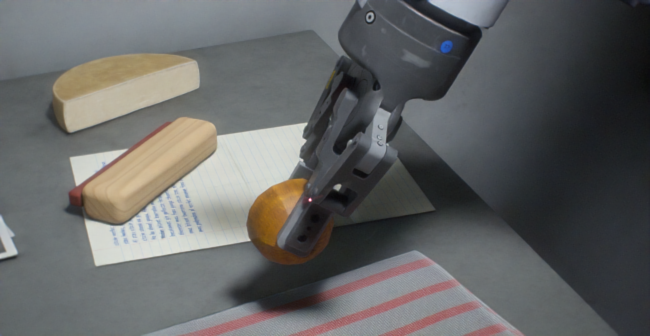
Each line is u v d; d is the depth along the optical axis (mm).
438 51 782
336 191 806
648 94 1561
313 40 1326
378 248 970
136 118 1179
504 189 1546
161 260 965
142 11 1307
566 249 1615
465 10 770
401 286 909
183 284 935
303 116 1172
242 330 873
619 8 1498
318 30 1381
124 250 976
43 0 1269
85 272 953
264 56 1294
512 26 1459
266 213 849
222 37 1347
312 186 817
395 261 942
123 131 1156
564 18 1478
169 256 969
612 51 1519
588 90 1530
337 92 836
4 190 1067
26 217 1027
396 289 906
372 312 886
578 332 869
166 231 999
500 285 921
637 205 1625
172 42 1331
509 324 873
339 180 788
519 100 1503
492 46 1461
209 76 1255
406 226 997
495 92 1487
